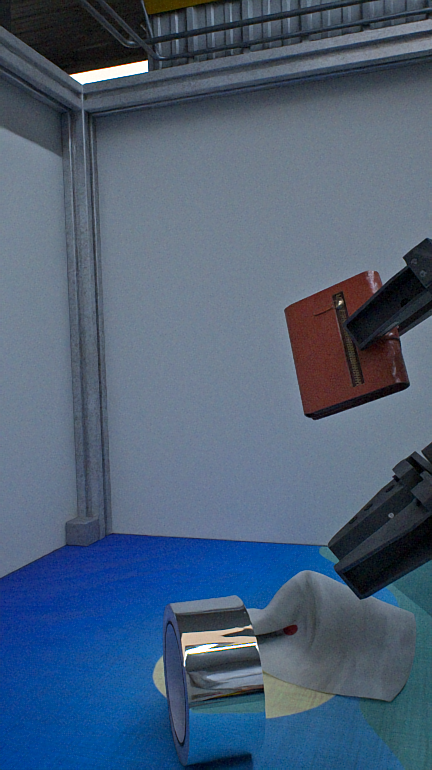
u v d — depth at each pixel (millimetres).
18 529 930
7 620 744
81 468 1069
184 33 3086
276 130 982
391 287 502
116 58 7609
